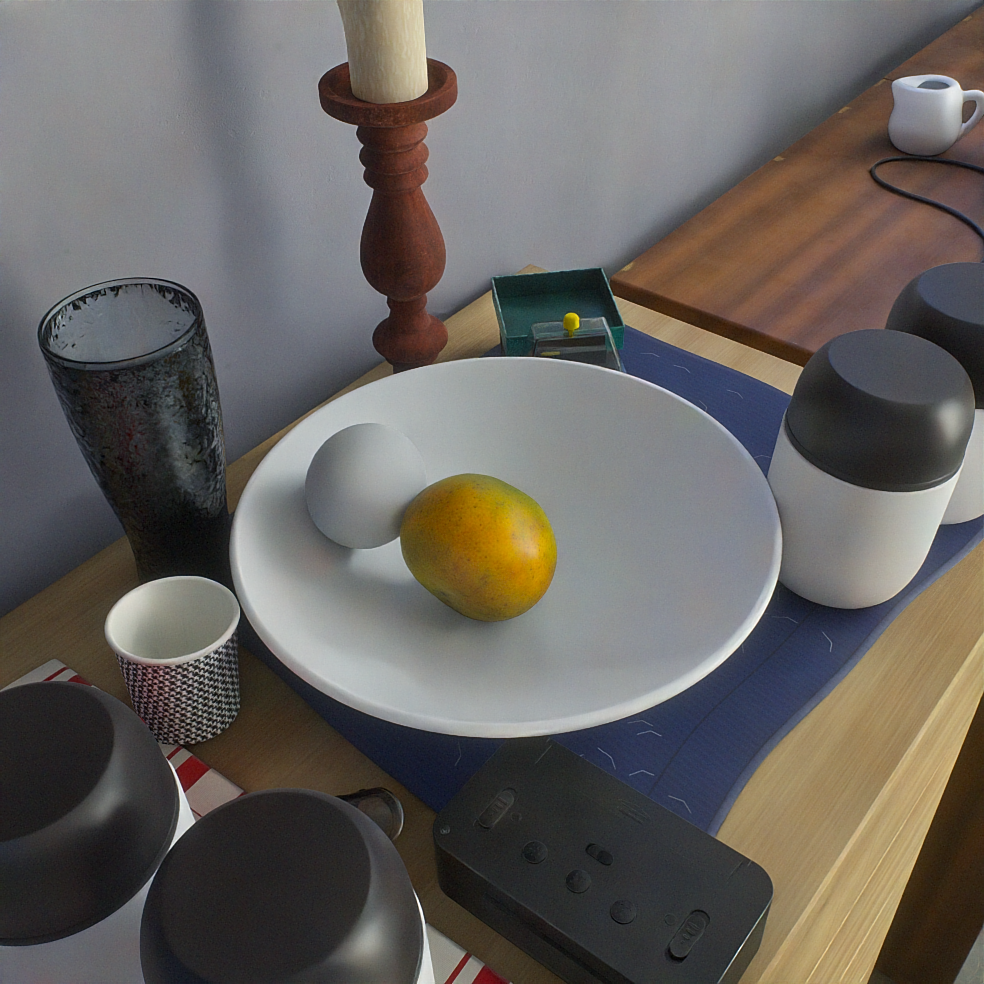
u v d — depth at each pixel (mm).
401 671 549
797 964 597
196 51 599
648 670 529
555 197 921
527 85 833
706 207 1047
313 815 362
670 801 527
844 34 1236
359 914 337
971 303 589
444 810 483
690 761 543
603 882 456
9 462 611
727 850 465
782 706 566
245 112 641
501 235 883
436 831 476
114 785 377
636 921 443
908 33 1381
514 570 547
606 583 613
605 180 971
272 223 691
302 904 340
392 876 352
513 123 838
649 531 628
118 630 544
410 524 563
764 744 549
